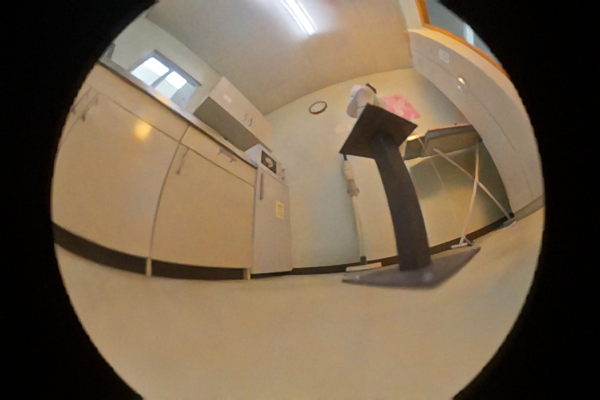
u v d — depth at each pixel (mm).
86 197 141
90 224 153
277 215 1256
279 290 503
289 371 74
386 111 505
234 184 896
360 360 77
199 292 345
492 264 110
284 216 1353
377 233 1057
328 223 1275
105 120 177
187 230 562
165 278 429
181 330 108
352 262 1080
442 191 859
